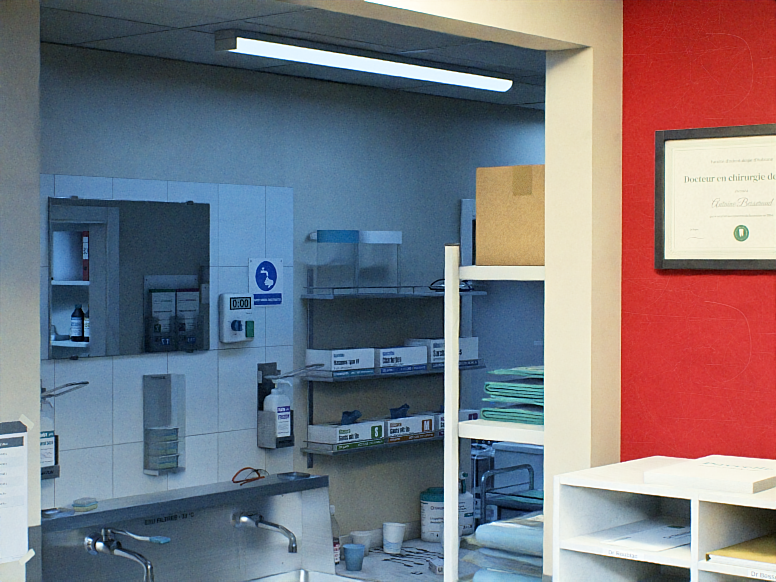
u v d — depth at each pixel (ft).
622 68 8.895
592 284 8.678
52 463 12.886
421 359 16.426
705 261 8.487
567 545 7.891
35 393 10.460
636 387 8.859
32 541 10.451
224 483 14.635
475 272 9.821
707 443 8.557
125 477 13.823
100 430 13.594
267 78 15.190
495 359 28.460
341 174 16.060
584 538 7.991
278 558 15.112
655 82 8.751
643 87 8.804
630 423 8.888
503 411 10.023
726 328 8.471
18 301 10.341
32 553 10.449
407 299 16.934
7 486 10.285
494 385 10.138
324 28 12.297
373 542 16.463
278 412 14.989
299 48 12.835
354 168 16.218
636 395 8.859
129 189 13.813
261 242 15.125
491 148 18.109
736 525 7.690
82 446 13.441
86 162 13.460
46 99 13.117
